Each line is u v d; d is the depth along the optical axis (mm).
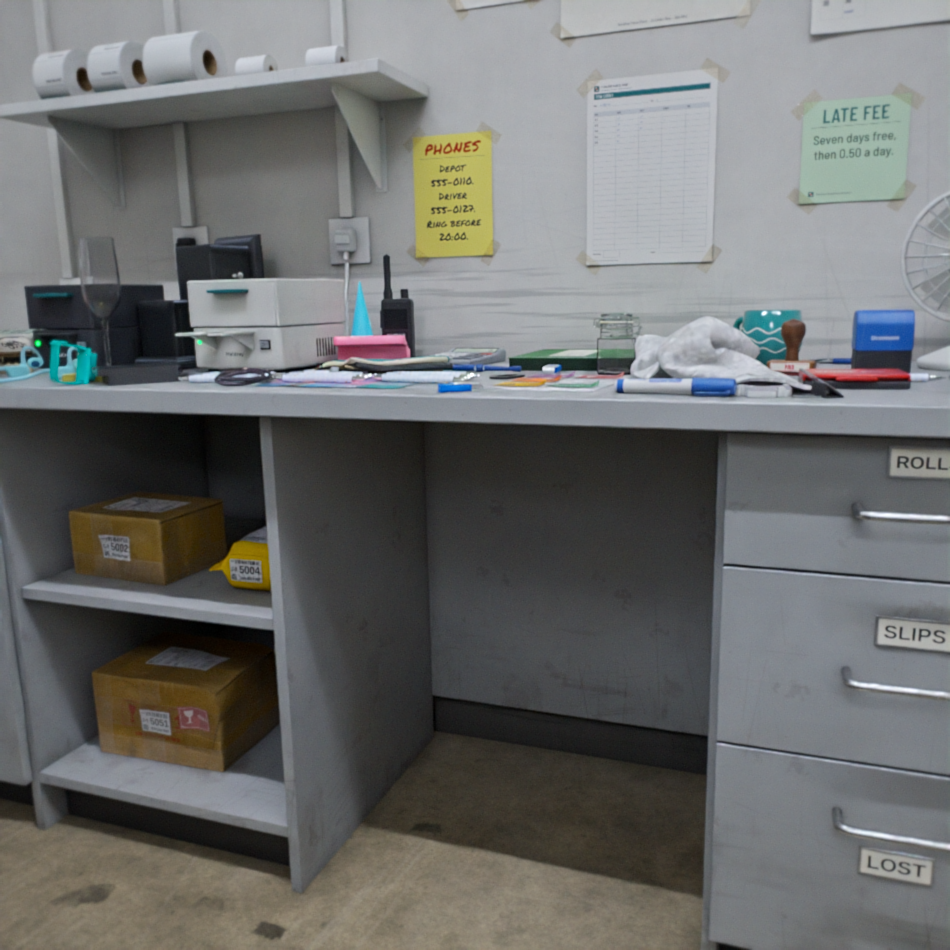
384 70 1398
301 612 1284
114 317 1505
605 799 1556
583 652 1641
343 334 1544
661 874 1353
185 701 1459
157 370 1269
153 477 1705
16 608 1420
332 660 1378
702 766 1627
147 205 1813
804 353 1431
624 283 1509
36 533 1449
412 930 1244
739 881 1057
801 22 1342
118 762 1504
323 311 1480
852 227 1372
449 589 1713
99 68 1601
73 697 1542
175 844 1453
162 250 1821
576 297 1542
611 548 1583
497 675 1713
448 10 1524
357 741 1472
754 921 1060
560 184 1514
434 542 1705
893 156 1333
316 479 1305
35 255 1938
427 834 1466
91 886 1352
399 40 1564
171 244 1811
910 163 1328
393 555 1567
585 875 1354
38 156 1884
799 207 1392
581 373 1285
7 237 1956
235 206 1742
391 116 1596
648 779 1617
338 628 1391
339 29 1582
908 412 868
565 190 1513
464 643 1724
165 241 1814
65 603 1397
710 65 1398
